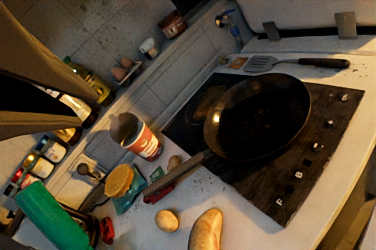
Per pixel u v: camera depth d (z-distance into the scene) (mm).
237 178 360
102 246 469
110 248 447
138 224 446
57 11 515
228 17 640
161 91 658
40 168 549
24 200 324
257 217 294
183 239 349
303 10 460
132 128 562
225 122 476
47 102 68
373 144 259
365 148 246
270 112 405
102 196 634
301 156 306
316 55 432
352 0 343
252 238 277
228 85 582
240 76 573
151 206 460
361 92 296
